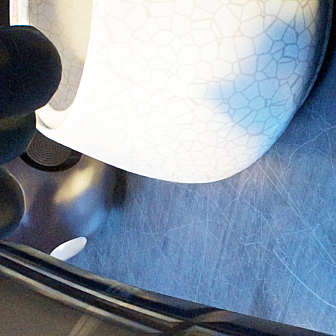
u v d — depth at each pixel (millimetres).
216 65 250
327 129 292
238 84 254
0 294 51
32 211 417
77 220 429
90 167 430
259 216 340
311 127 301
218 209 370
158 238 430
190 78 251
